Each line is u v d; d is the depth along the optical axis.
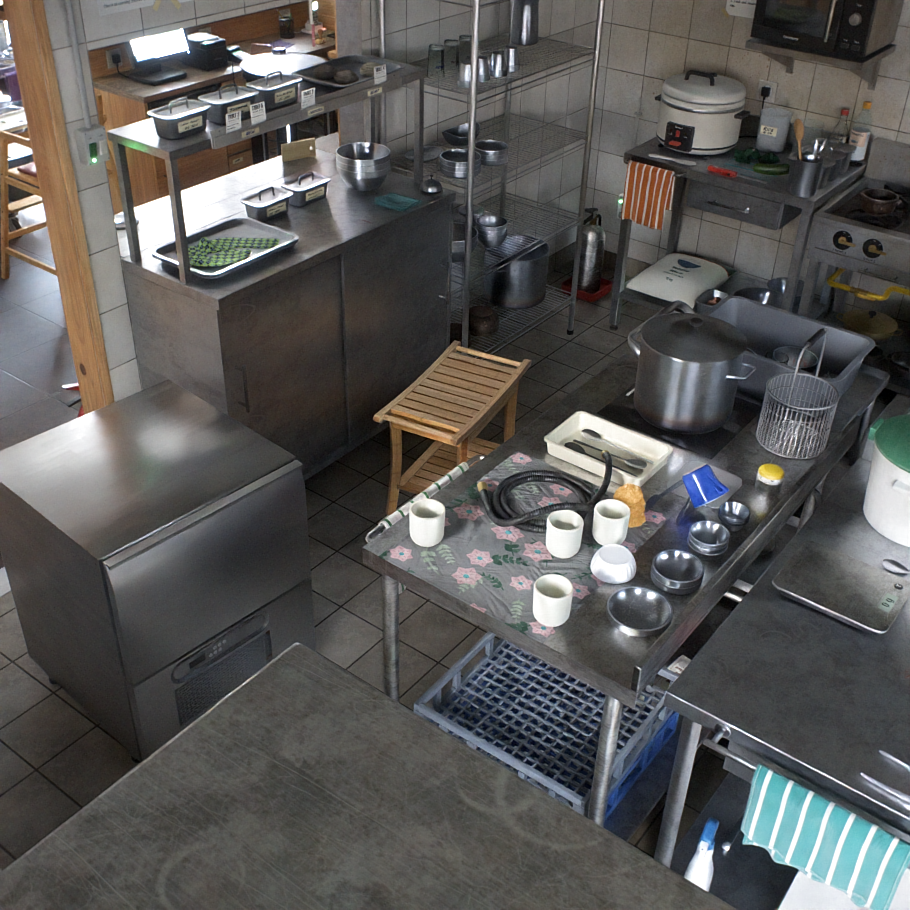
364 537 3.827
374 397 4.051
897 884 1.889
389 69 3.764
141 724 2.838
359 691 0.872
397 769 0.809
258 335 3.446
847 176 4.501
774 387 3.063
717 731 2.068
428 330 4.176
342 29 3.950
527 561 2.419
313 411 3.816
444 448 4.079
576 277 4.940
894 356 4.521
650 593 2.315
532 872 0.741
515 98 4.829
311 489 4.051
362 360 3.907
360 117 4.085
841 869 1.945
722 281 5.074
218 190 3.906
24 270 5.509
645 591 2.319
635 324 5.208
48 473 2.824
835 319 4.911
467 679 2.907
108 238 3.349
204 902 0.716
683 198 5.218
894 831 2.022
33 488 2.770
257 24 5.922
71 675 3.055
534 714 2.813
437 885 0.731
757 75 4.782
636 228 5.500
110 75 5.292
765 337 3.324
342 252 3.577
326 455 3.980
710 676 2.147
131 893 0.720
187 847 0.749
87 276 3.324
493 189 4.954
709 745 2.030
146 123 3.232
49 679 3.221
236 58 5.508
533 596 2.234
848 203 4.498
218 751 0.818
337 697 0.866
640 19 4.996
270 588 3.006
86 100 3.080
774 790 1.964
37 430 4.323
